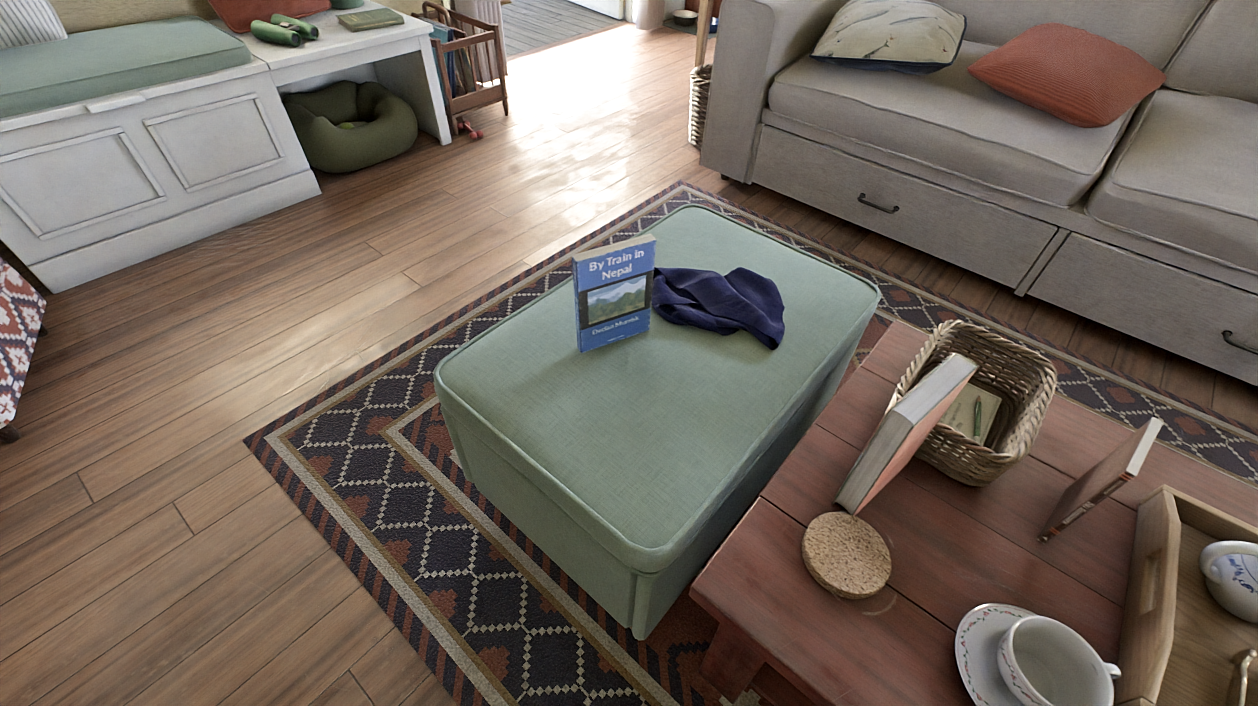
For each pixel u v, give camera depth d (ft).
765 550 2.157
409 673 2.962
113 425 3.997
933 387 1.924
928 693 1.835
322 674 2.946
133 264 5.275
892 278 5.564
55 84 4.364
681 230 3.660
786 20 5.368
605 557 2.445
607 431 2.490
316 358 4.525
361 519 3.542
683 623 3.174
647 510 2.256
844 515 2.213
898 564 2.140
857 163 5.457
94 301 4.898
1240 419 4.453
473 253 5.618
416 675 2.957
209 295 5.013
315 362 4.494
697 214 3.851
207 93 5.099
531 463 2.393
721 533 3.061
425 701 2.876
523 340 2.859
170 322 4.752
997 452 2.511
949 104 4.956
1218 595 2.037
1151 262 4.371
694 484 2.345
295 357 4.524
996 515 2.306
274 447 3.895
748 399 2.656
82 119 4.565
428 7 7.773
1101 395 4.551
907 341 3.032
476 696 2.884
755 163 6.215
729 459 2.445
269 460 3.821
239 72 5.157
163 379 4.311
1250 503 2.398
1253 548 1.893
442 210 6.157
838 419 2.630
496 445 2.554
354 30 5.984
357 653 3.021
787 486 2.362
